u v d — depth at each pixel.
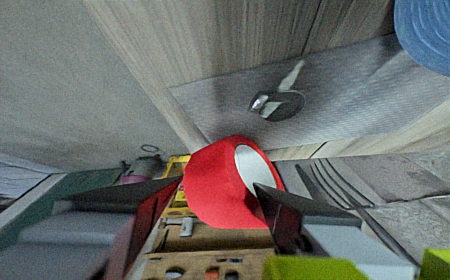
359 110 0.126
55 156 1.662
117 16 0.064
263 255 1.129
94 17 0.065
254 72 0.090
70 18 0.590
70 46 0.680
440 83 0.103
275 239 0.059
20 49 0.682
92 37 0.652
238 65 0.087
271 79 0.094
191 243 1.237
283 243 0.052
